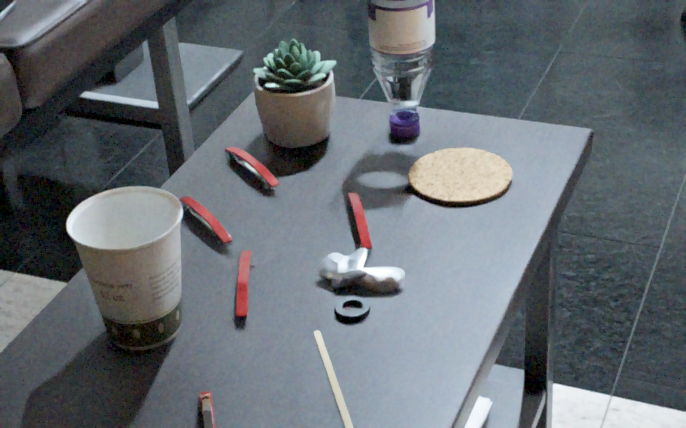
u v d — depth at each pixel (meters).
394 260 1.100
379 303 1.049
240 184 1.226
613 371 1.641
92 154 2.220
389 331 1.016
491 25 2.562
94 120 2.327
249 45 2.562
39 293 1.874
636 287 1.789
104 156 2.211
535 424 1.380
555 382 1.630
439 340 1.002
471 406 0.963
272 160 1.262
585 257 1.858
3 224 2.043
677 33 2.468
